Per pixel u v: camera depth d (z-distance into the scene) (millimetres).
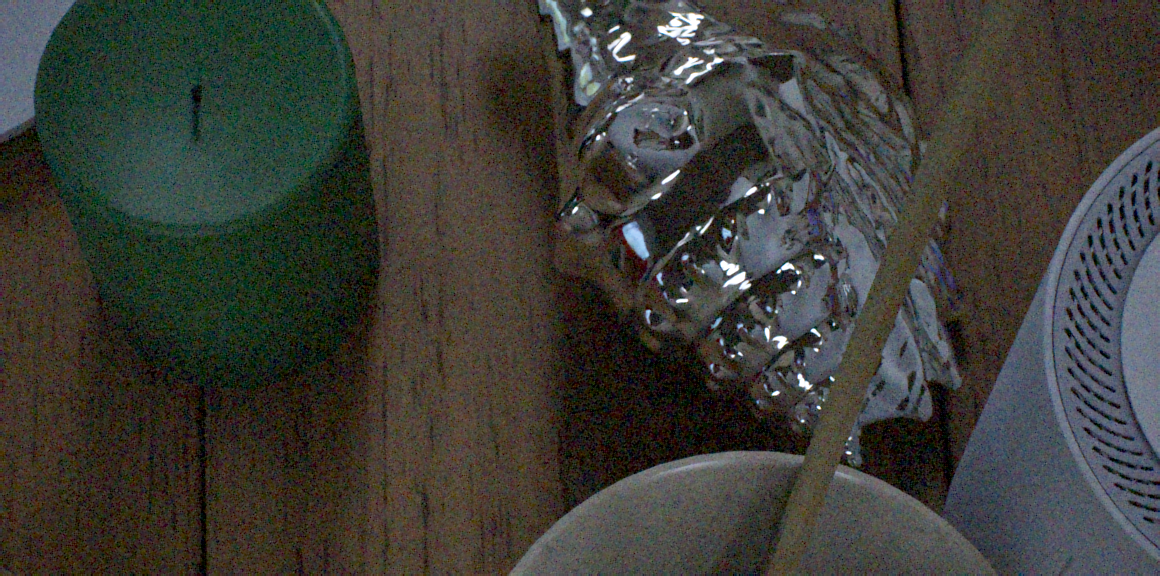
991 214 704
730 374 653
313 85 608
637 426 683
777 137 651
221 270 612
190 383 687
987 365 690
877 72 706
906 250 409
